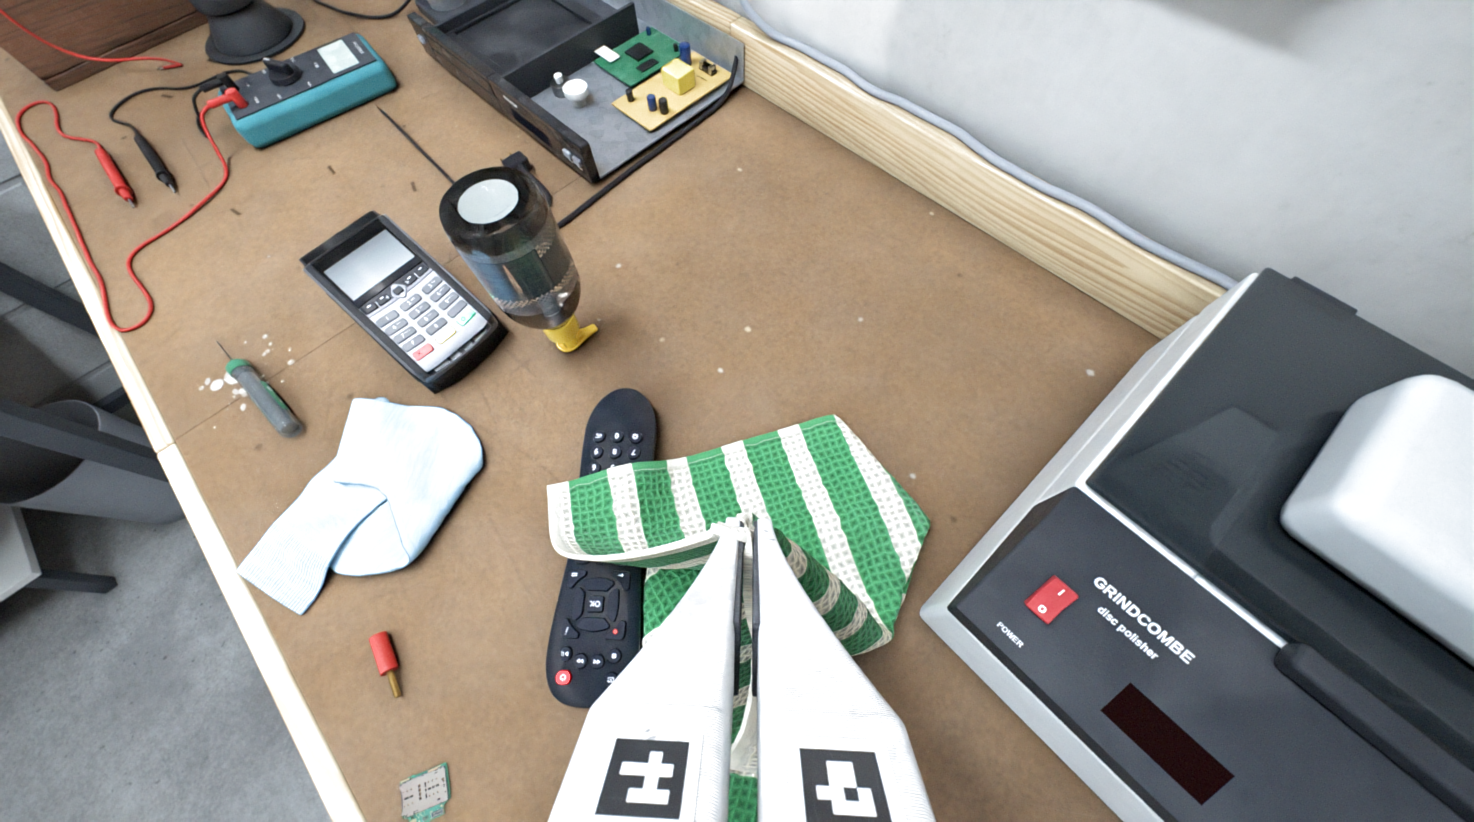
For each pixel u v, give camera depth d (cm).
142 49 67.4
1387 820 21.2
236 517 39.5
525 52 59.3
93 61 65.1
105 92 64.1
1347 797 21.7
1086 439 33.7
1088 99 37.9
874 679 33.2
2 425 79.9
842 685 7.8
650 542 35.2
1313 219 33.2
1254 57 30.4
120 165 57.9
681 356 44.3
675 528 36.9
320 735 33.1
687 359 44.2
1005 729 31.8
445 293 42.0
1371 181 30.2
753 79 58.2
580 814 5.9
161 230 53.2
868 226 50.0
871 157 53.1
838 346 44.2
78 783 108.7
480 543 38.0
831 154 54.5
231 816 105.3
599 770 6.4
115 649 120.0
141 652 119.5
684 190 53.0
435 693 33.8
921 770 31.0
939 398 41.7
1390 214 30.5
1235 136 33.3
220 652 118.9
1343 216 32.1
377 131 58.9
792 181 53.0
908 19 43.7
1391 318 33.5
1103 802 30.1
